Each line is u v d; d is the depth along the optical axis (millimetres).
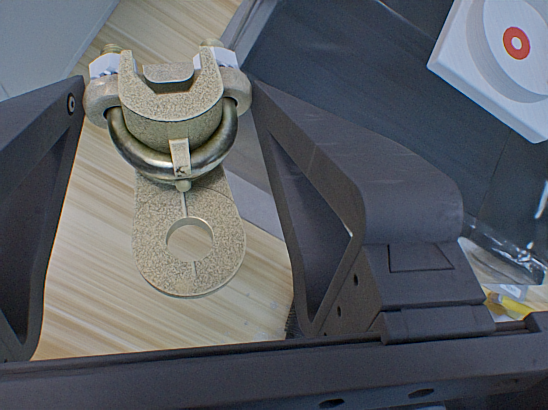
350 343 74
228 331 439
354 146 97
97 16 411
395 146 98
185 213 139
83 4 366
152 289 422
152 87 123
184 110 116
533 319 78
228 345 70
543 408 76
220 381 63
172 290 130
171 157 124
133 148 123
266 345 71
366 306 80
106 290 410
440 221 82
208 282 132
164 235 136
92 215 415
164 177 125
